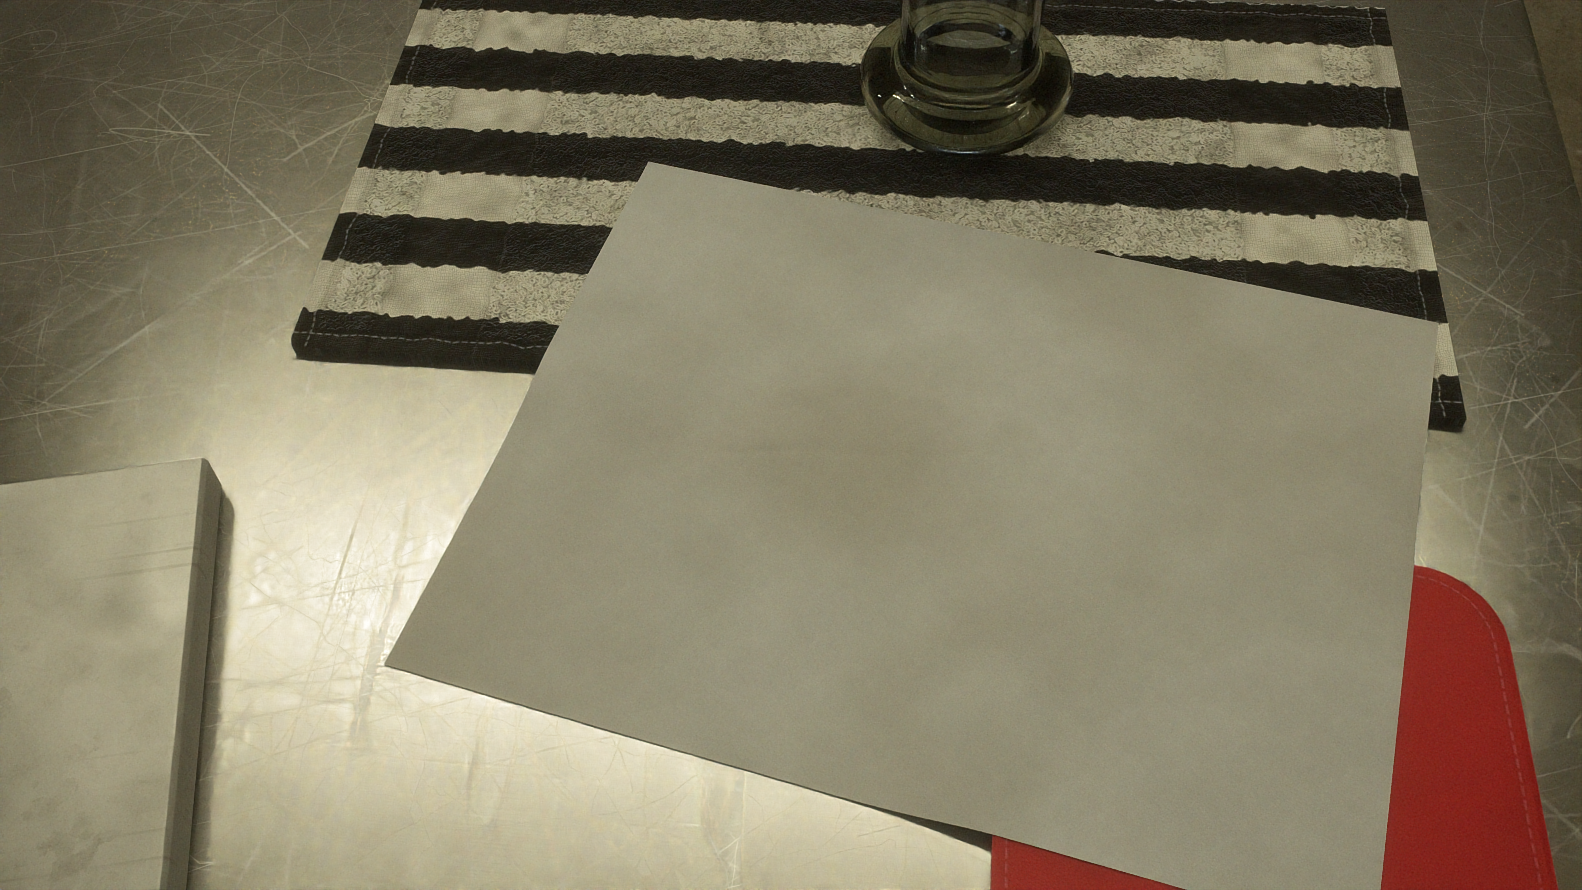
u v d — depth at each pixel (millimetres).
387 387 517
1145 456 485
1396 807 412
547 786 429
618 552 474
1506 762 418
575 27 621
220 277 551
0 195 580
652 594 464
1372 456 481
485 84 602
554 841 419
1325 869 402
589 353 516
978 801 417
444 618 462
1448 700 430
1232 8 613
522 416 505
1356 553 459
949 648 447
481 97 597
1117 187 555
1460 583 452
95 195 578
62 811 412
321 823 425
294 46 627
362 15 637
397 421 508
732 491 486
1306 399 494
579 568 471
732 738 435
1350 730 425
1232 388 498
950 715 434
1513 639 445
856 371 508
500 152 578
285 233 563
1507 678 433
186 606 449
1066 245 539
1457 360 508
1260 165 560
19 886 400
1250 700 432
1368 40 599
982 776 421
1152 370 504
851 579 465
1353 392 495
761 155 572
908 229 546
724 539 475
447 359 520
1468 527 469
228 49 627
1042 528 470
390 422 508
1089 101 583
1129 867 404
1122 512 472
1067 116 579
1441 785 415
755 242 545
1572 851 407
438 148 581
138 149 593
